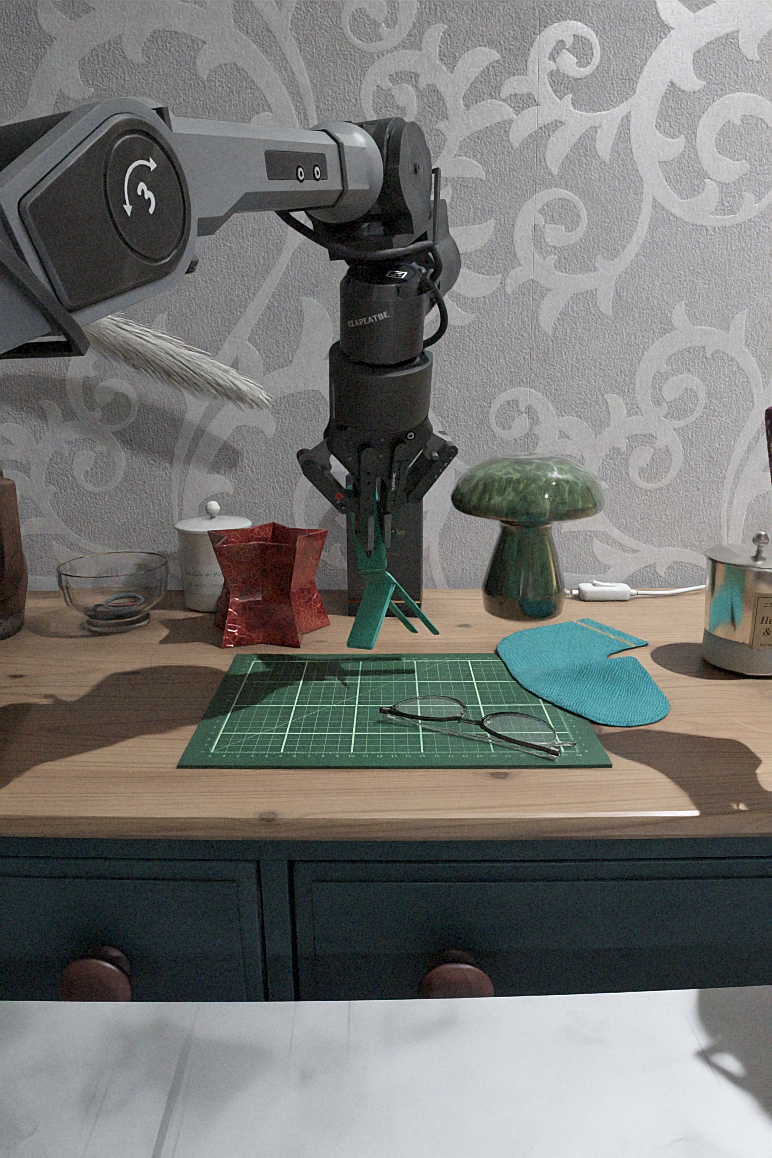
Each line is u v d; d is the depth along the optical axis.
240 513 0.980
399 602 0.863
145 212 0.257
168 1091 0.309
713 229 0.885
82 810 0.488
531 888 0.516
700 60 0.838
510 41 0.836
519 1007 0.351
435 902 0.520
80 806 0.493
